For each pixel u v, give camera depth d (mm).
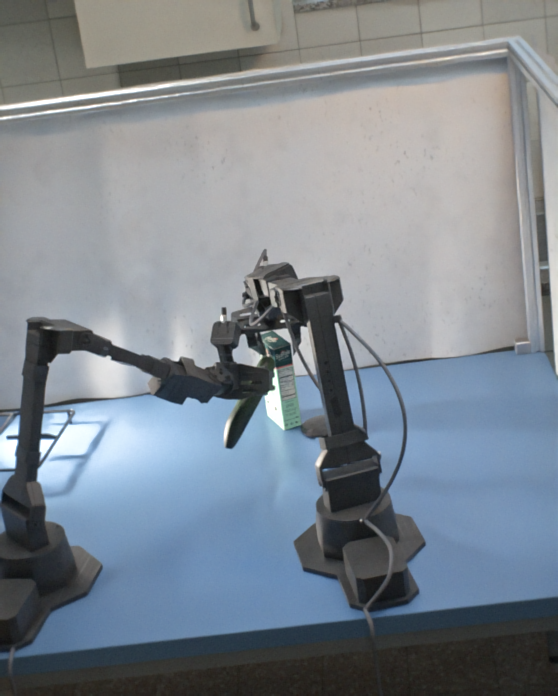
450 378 2867
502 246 2894
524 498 2368
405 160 2826
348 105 2780
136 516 2497
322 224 2867
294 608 2149
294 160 2827
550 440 2552
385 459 2571
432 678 3205
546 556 2189
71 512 2545
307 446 2665
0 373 3007
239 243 2898
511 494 2386
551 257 2713
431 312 2945
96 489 2617
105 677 2154
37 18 3427
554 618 2109
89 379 3014
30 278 2922
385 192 2845
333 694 3199
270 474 2578
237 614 2155
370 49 3422
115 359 2364
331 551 2248
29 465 2246
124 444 2785
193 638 2115
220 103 2787
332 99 2778
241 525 2414
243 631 2111
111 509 2535
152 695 3291
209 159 2826
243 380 2543
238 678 3309
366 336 2960
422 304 2941
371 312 2940
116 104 2744
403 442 2136
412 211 2867
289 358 2697
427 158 2826
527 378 2816
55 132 2815
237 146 2820
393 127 2798
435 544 2268
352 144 2808
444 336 2957
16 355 2985
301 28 3410
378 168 2826
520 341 2928
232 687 3277
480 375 2861
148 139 2818
